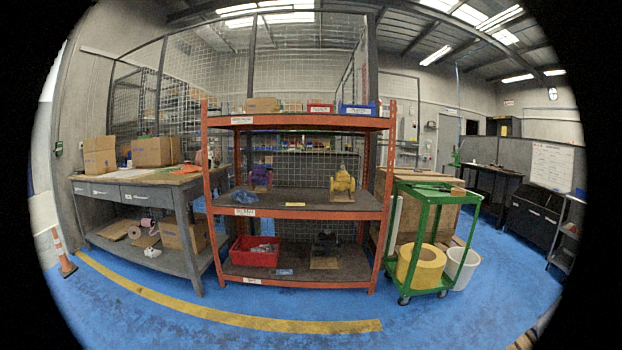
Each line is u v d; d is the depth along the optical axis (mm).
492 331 614
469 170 3164
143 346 574
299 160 1699
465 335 697
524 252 1282
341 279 1241
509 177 1839
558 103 1579
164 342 674
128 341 545
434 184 1299
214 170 1319
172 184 915
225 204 1159
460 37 2666
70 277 679
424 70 4302
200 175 1133
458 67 4146
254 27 1402
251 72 1492
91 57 998
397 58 4286
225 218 1673
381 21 2964
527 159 1740
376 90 1489
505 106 3871
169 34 1402
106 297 775
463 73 4209
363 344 833
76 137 1128
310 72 4473
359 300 1194
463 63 3794
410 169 2133
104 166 1100
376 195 2267
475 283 1136
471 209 2923
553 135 2040
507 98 3699
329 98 4591
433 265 1043
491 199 2610
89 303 608
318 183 1733
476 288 1075
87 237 1128
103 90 1422
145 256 1169
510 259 1274
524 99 2955
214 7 2122
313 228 1820
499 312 734
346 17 3001
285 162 1653
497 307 790
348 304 1162
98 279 897
